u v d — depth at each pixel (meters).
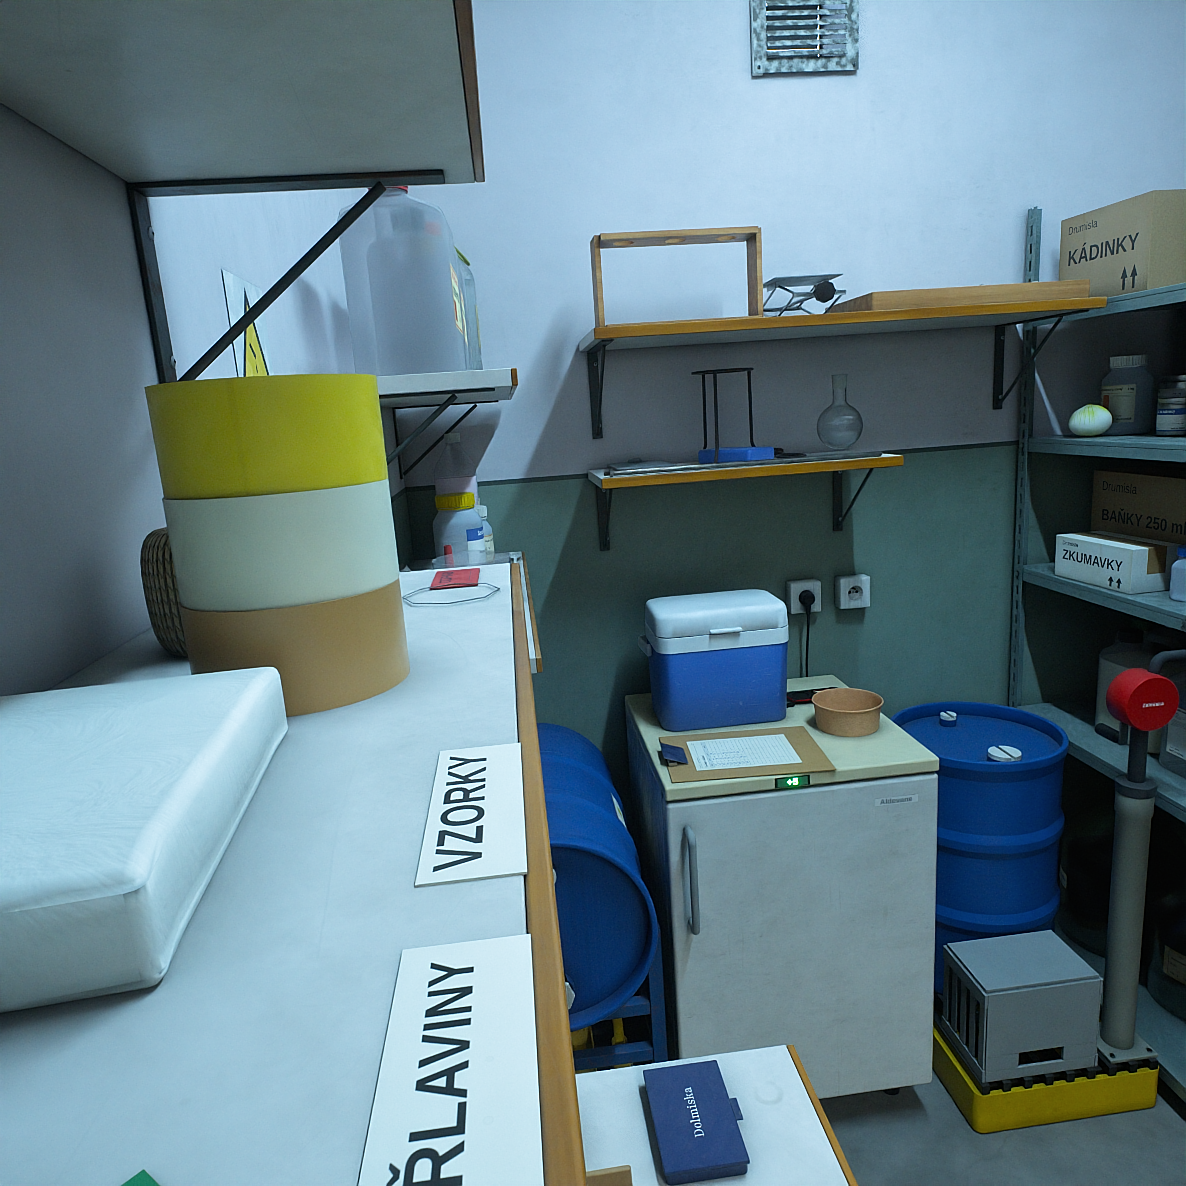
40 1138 0.151
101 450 0.516
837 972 1.721
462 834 0.249
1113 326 2.112
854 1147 1.776
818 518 2.133
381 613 0.386
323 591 0.363
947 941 1.995
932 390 2.096
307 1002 0.182
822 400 2.072
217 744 0.258
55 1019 0.182
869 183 1.979
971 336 2.079
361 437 0.374
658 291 1.978
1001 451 2.148
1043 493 2.183
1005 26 1.940
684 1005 1.698
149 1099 0.158
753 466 1.799
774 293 2.007
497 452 2.014
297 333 1.054
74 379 0.491
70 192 0.506
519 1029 0.169
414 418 1.978
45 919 0.179
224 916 0.217
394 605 0.398
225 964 0.197
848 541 2.154
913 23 1.917
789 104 1.925
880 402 2.089
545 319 1.964
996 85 1.964
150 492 0.581
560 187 1.909
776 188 1.959
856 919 1.700
